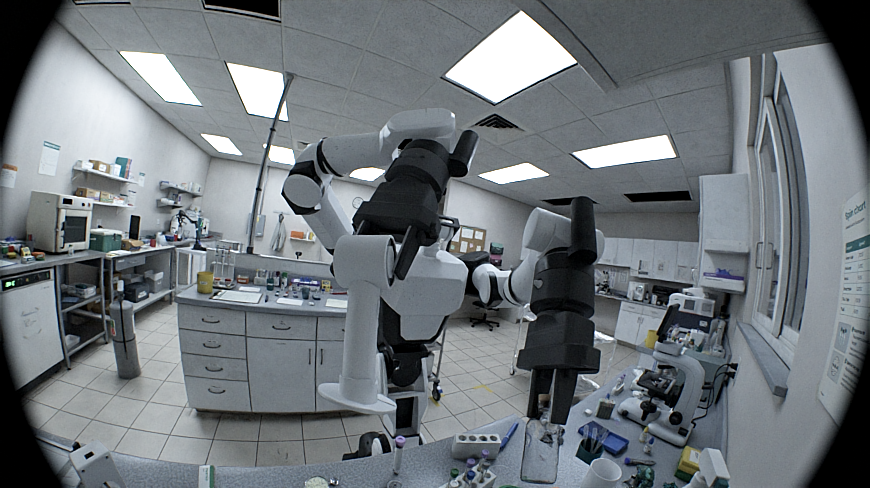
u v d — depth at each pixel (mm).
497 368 2786
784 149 364
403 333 686
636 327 3540
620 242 4293
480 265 763
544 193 4486
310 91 1982
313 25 1159
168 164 2638
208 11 842
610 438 619
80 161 917
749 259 755
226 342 1127
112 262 1205
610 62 170
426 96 1995
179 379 1245
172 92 1658
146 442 622
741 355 573
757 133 575
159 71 1263
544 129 2209
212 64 1376
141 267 2161
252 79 1714
